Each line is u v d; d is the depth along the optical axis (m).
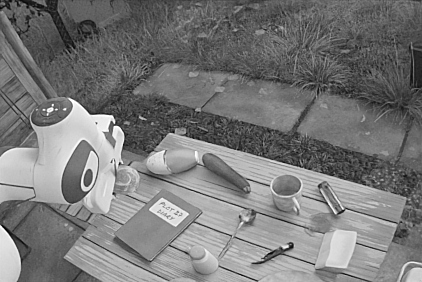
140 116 2.472
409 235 1.507
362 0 2.921
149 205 1.086
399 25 2.558
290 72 2.289
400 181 1.718
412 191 1.661
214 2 3.147
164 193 1.105
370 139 1.940
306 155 1.968
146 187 1.159
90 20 3.475
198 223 1.034
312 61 2.492
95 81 2.848
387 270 1.425
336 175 1.837
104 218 1.109
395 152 1.842
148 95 2.608
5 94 1.720
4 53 1.733
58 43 3.583
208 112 2.359
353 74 2.325
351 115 2.090
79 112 0.538
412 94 2.041
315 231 0.943
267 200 1.035
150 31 3.215
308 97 2.267
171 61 2.826
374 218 0.917
